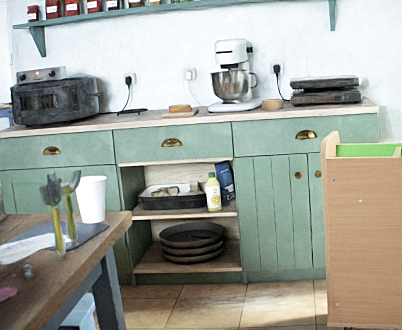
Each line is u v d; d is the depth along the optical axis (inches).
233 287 114.61
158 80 127.12
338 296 87.98
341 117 107.36
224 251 124.42
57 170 112.35
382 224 83.81
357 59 123.94
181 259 117.61
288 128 108.28
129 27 125.29
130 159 111.04
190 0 118.85
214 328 97.37
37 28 122.24
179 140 109.74
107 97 128.47
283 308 103.59
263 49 124.63
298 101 112.23
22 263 47.05
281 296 108.84
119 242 114.33
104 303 58.72
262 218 111.69
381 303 86.15
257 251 112.98
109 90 128.15
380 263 85.01
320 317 98.79
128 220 61.17
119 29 125.48
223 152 109.77
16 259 48.00
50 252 49.79
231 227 131.63
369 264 85.54
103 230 55.56
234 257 120.46
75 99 112.37
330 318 89.09
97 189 57.61
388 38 122.73
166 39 125.37
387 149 89.62
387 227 83.67
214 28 124.41
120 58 126.67
